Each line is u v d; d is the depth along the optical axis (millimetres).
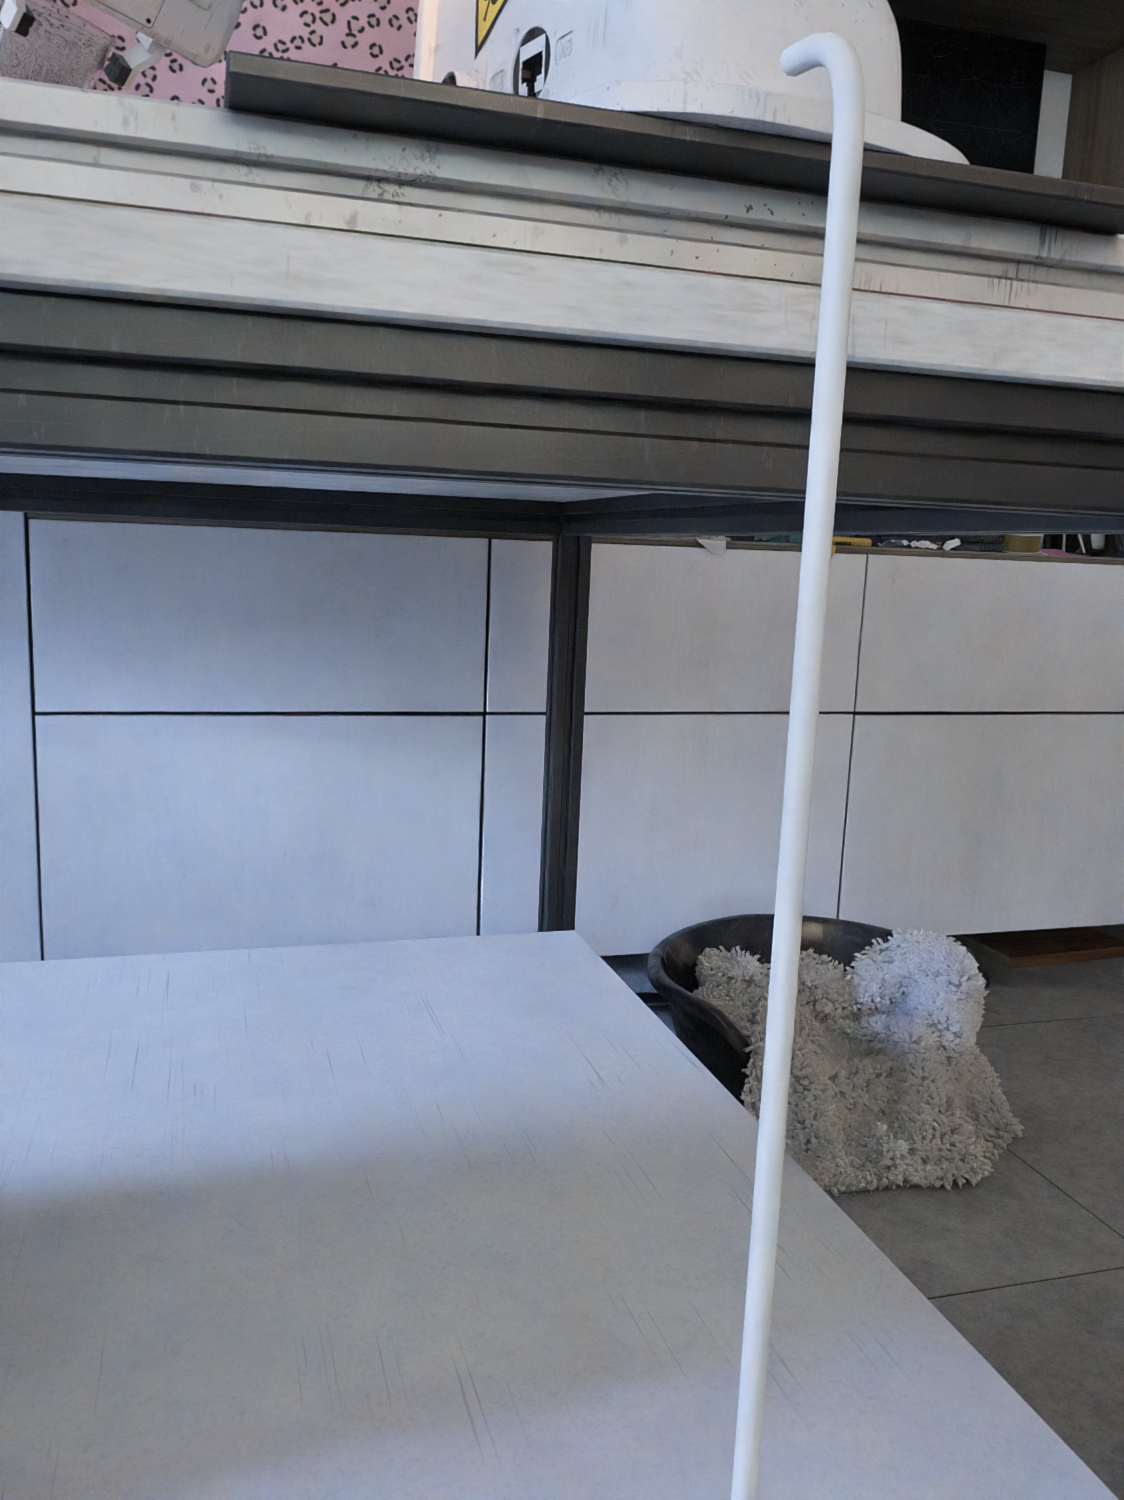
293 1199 905
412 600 1631
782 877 313
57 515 1489
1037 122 2056
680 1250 858
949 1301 1189
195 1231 858
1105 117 2137
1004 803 1966
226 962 1406
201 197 317
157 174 314
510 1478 641
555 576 1511
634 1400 704
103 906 1588
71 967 1370
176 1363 720
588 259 341
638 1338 760
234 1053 1158
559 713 1519
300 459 335
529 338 348
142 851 1590
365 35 1358
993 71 2017
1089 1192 1409
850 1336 770
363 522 1405
